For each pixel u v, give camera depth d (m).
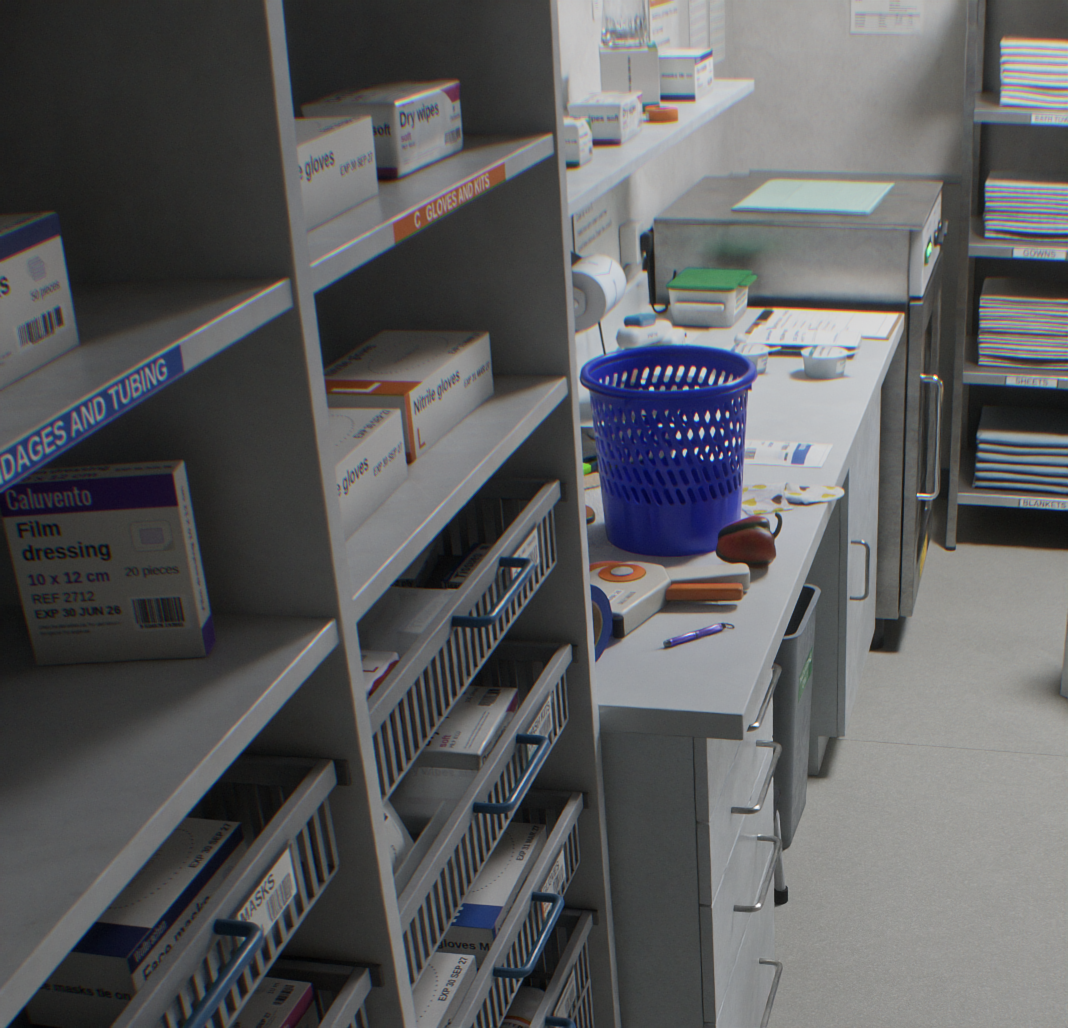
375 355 1.677
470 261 1.779
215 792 1.396
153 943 1.153
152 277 1.152
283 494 1.233
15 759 1.098
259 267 1.137
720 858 2.300
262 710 1.172
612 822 2.219
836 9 4.537
